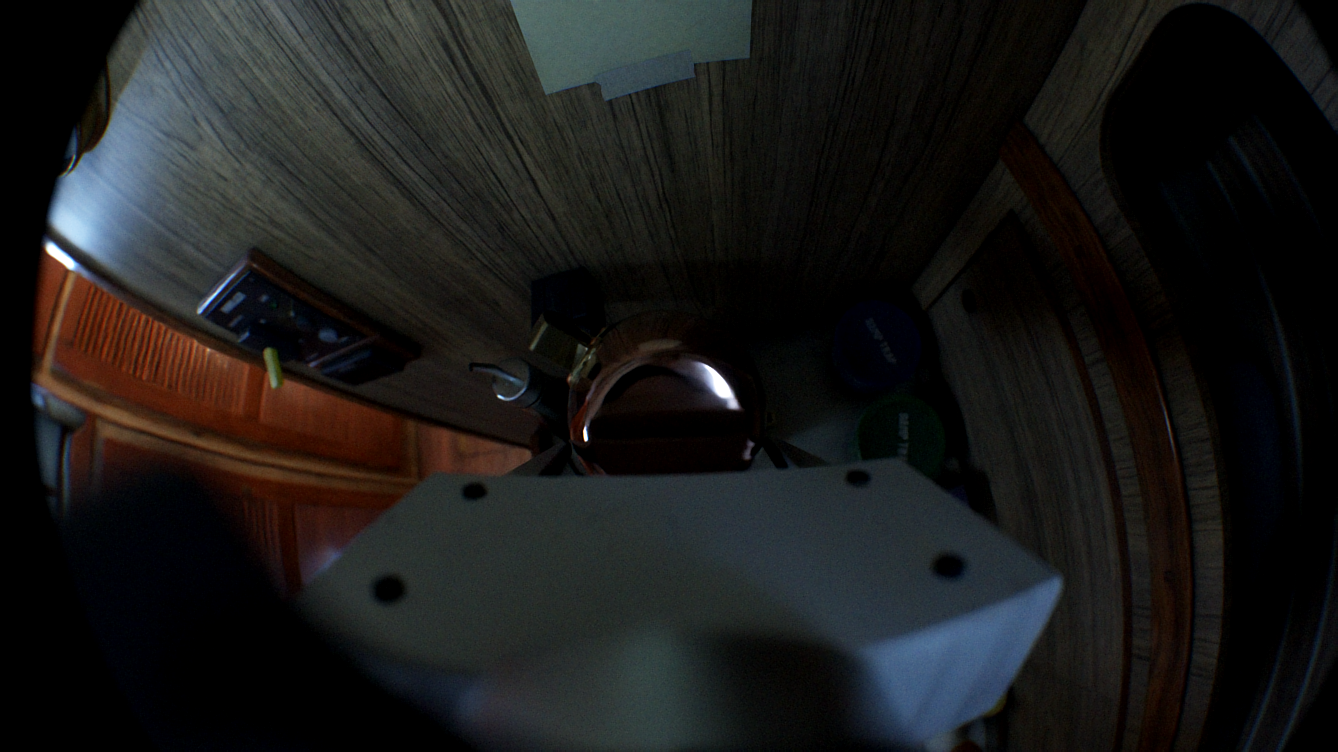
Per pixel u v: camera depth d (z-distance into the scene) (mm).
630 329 150
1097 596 202
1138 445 165
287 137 107
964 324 385
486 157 185
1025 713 277
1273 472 110
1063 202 197
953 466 448
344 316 248
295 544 628
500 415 644
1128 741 106
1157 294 142
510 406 609
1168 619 115
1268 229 138
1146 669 123
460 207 213
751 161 242
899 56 169
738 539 70
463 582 51
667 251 321
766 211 296
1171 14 55
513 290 317
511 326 373
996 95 193
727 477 97
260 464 591
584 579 57
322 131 118
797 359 531
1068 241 203
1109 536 198
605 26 134
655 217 277
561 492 87
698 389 139
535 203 232
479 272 280
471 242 246
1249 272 184
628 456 137
